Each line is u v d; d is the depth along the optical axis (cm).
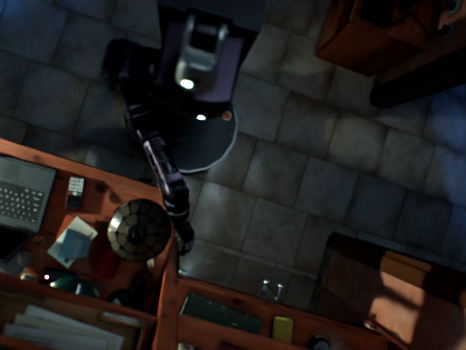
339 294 197.7
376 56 204.7
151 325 86.6
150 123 114.6
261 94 224.3
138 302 138.1
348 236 217.0
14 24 205.8
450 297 124.0
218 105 83.6
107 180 139.4
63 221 137.0
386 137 234.9
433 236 238.1
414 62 196.6
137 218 111.9
